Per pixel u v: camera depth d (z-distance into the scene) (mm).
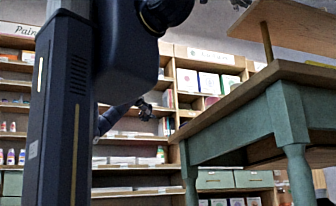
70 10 703
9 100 2510
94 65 719
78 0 730
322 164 1415
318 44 1097
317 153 1097
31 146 621
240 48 3875
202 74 3179
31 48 2690
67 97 614
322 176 3386
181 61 3103
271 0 847
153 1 712
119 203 2587
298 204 673
